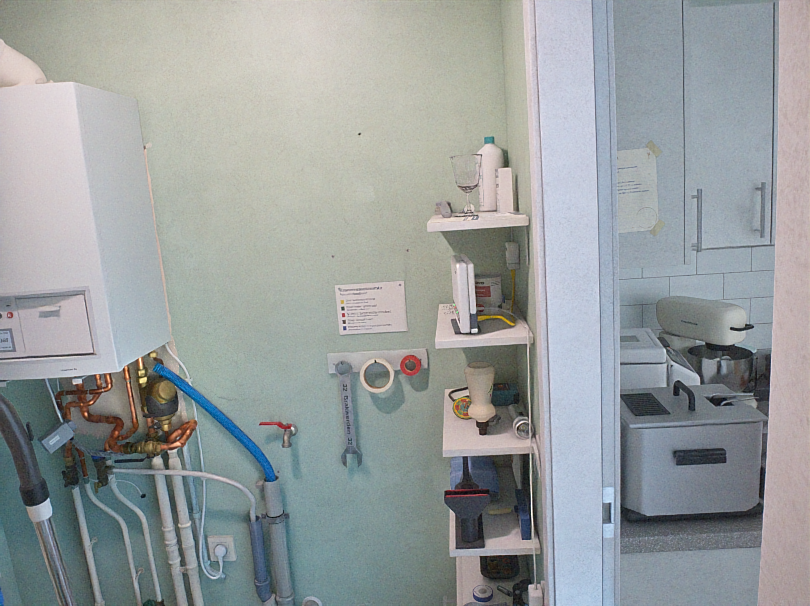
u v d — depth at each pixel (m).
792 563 0.270
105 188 1.528
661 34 1.458
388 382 1.764
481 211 1.689
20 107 1.403
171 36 1.672
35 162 1.428
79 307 1.506
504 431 1.461
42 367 1.519
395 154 1.691
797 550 0.266
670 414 1.340
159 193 1.758
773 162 1.792
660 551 1.304
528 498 1.641
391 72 1.650
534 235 1.118
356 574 1.947
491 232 1.712
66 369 1.520
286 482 1.903
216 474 1.915
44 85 1.400
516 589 1.671
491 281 1.490
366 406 1.836
